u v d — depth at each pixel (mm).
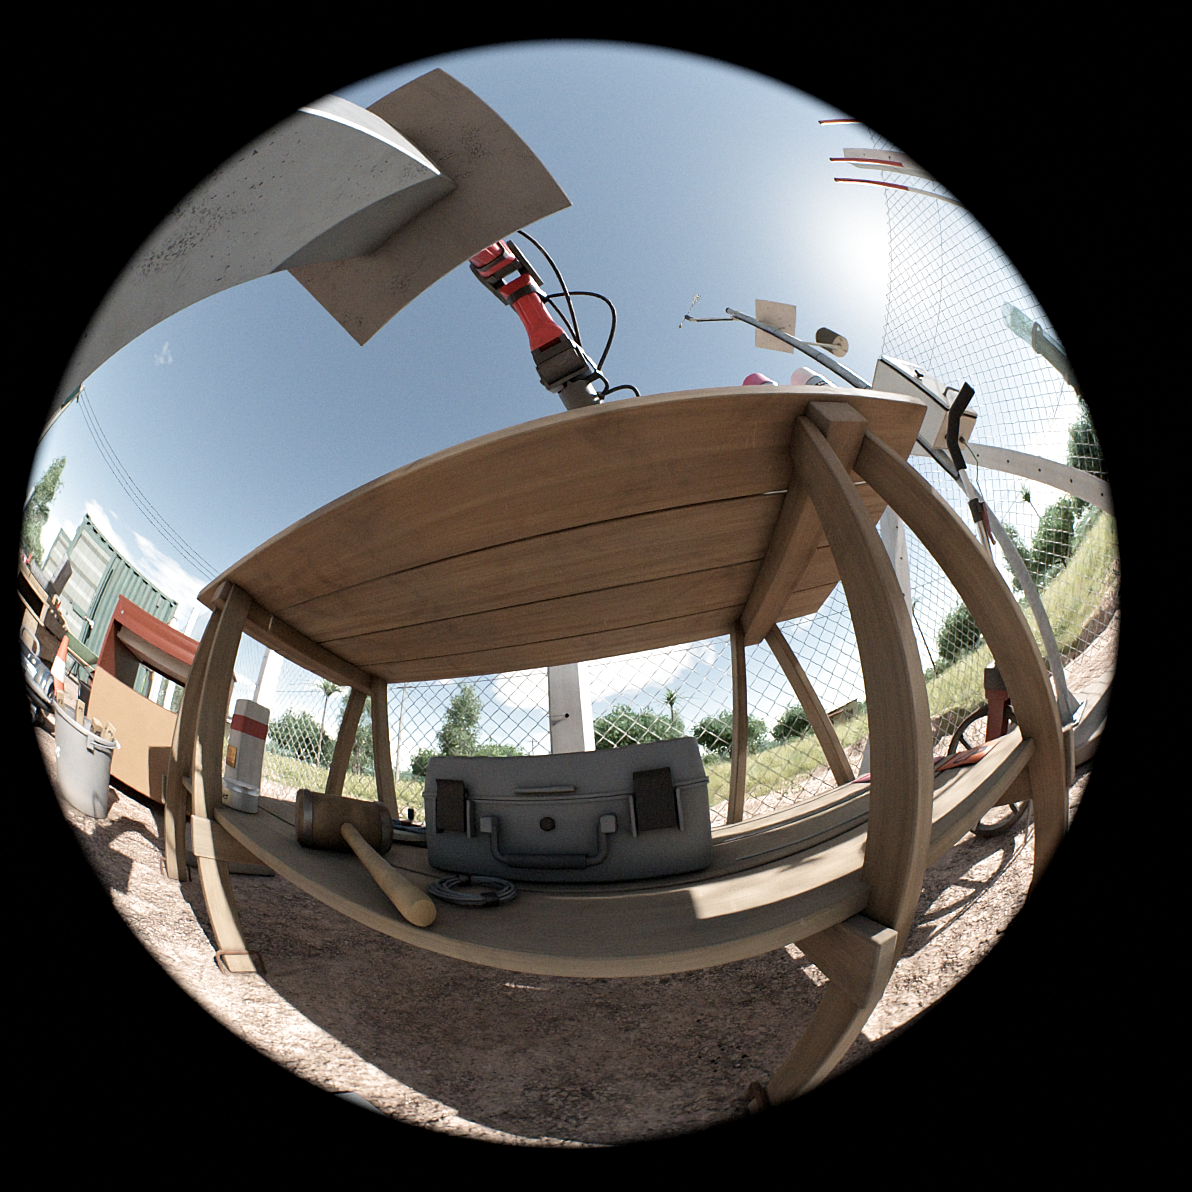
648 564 515
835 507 233
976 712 258
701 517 431
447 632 663
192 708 342
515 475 359
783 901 131
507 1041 125
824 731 521
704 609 655
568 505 403
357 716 857
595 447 334
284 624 590
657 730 28315
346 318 185
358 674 818
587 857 285
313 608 552
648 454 344
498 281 413
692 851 273
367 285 164
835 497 230
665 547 482
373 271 154
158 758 364
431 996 208
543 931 163
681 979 265
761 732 23384
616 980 299
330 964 193
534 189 117
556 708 966
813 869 161
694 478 373
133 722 311
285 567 438
